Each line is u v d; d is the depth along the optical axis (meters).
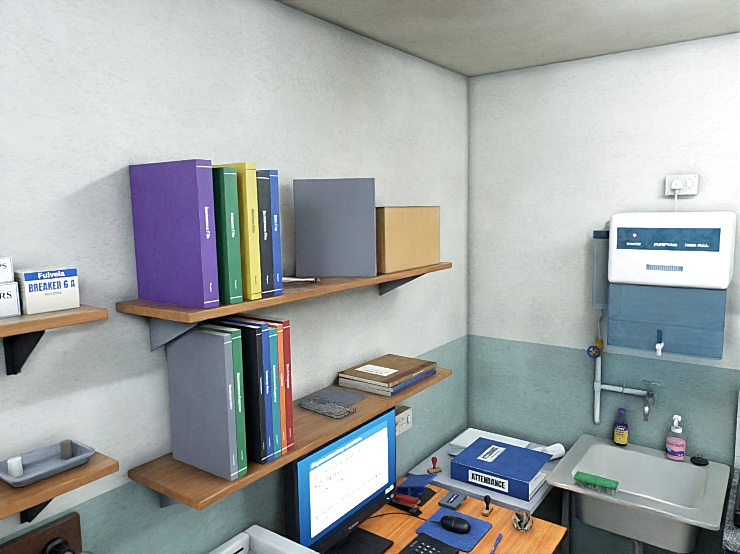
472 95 2.558
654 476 2.222
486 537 1.840
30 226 1.096
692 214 1.913
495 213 2.557
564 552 2.487
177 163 1.140
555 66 2.334
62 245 1.146
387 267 1.685
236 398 1.226
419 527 1.895
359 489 1.768
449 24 1.804
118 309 1.238
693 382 2.170
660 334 1.969
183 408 1.301
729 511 1.816
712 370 2.129
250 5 1.505
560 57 2.240
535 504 2.040
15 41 1.058
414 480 2.104
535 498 2.077
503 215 2.536
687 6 1.691
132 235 1.268
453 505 2.009
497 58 2.235
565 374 2.455
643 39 2.020
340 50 1.817
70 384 1.176
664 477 2.202
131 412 1.292
